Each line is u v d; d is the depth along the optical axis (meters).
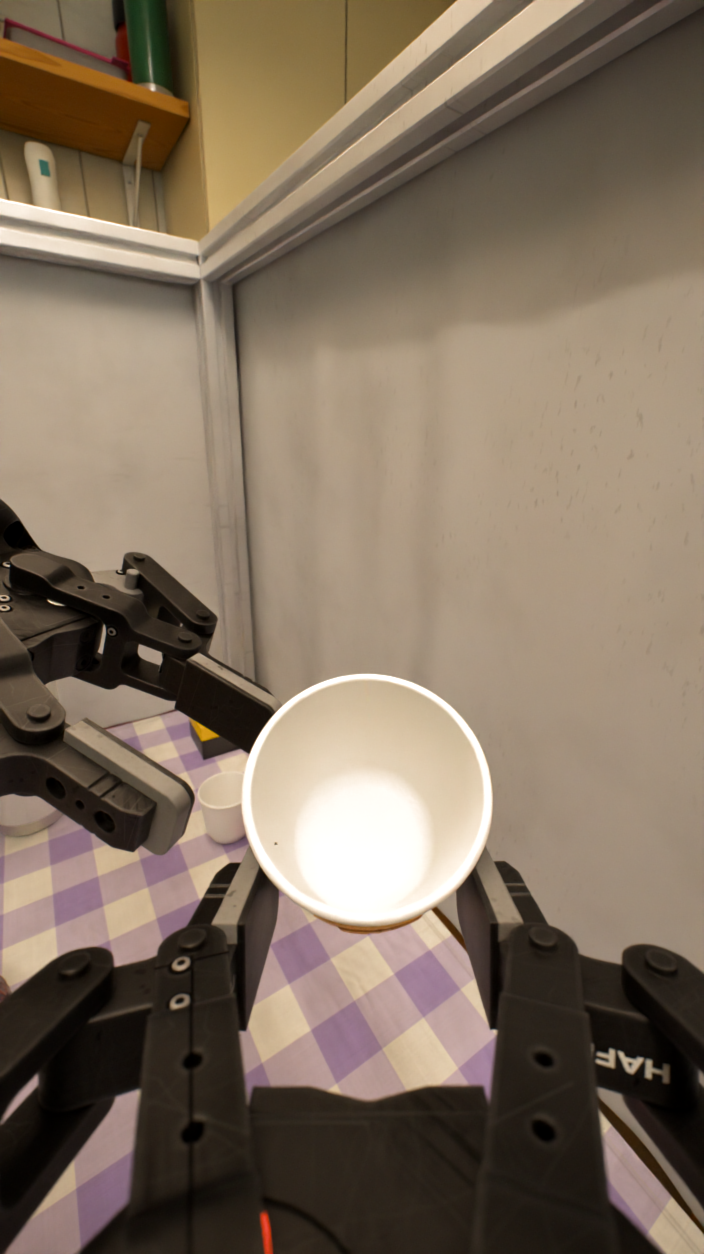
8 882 0.514
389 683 0.141
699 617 0.247
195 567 0.774
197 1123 0.056
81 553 0.680
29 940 0.458
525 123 0.279
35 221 0.519
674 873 0.284
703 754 0.258
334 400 0.490
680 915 0.286
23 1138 0.077
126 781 0.127
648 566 0.262
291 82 0.965
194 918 0.107
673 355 0.235
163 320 0.647
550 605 0.318
